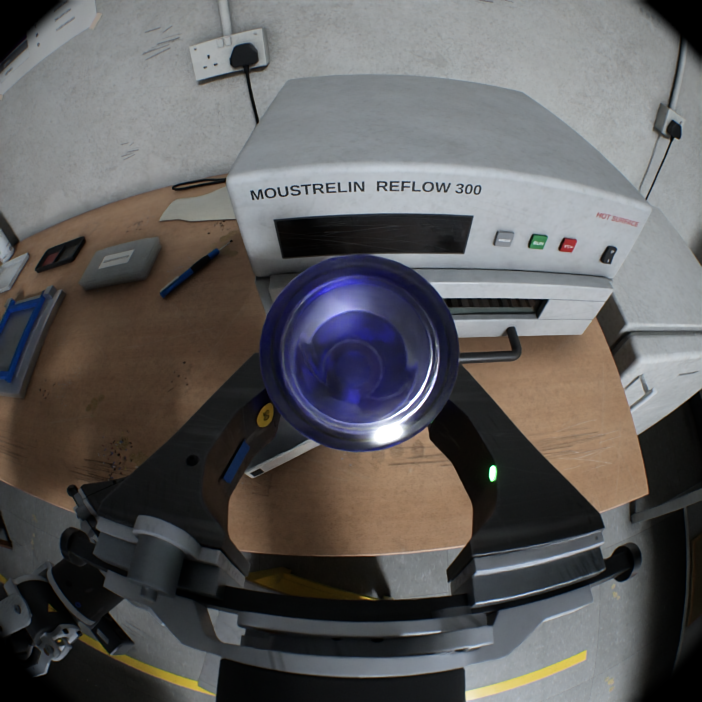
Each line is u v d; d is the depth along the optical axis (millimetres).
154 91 481
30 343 432
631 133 518
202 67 437
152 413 381
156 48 390
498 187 242
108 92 441
